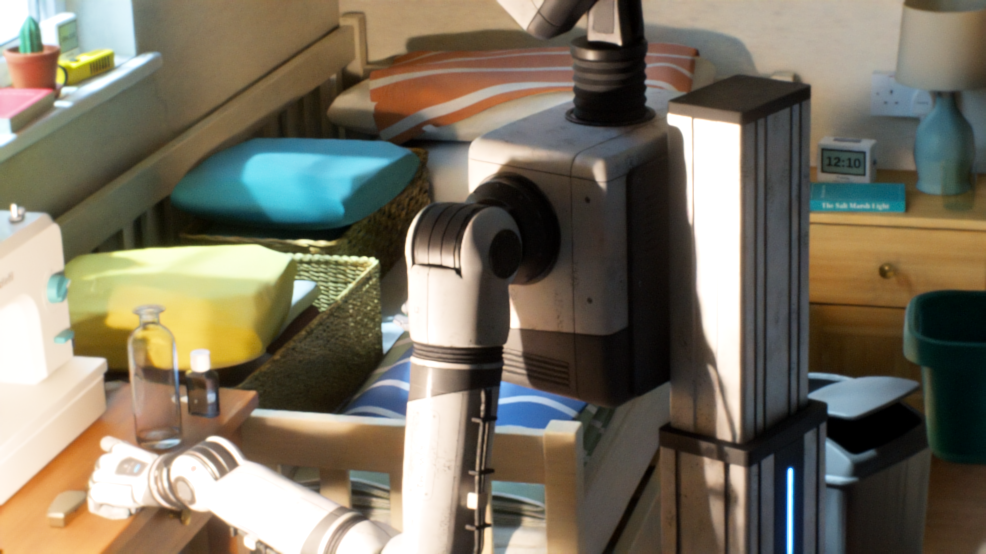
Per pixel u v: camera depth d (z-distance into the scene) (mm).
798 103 2366
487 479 2353
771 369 2414
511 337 2444
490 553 3126
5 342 2915
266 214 3966
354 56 5037
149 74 4039
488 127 4491
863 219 4563
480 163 2405
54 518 2695
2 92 3721
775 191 2359
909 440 3716
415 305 2320
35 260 2884
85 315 3319
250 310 3334
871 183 4692
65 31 3954
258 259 3533
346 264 3797
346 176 3975
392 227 4262
